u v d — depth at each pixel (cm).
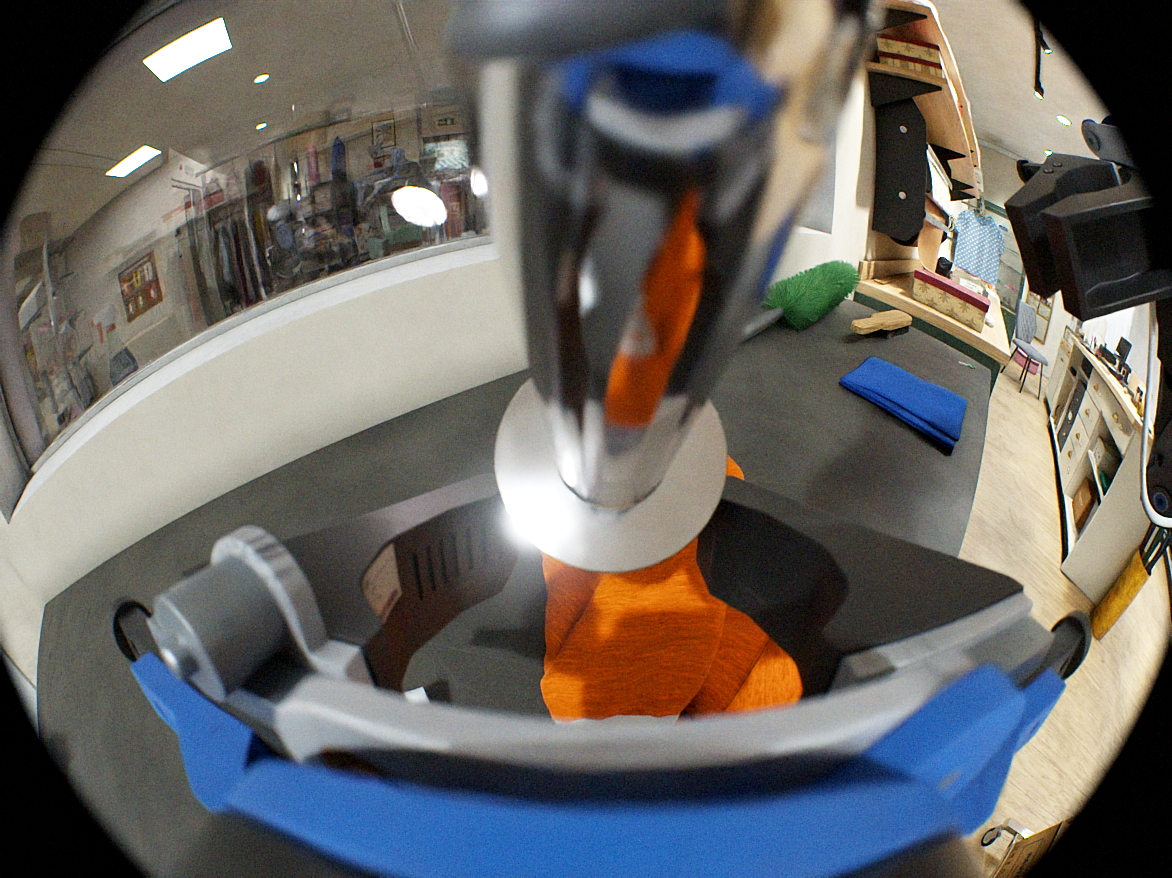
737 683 15.7
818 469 30.6
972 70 80.0
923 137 57.2
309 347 30.9
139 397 21.0
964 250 203.8
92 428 17.6
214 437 27.5
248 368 27.7
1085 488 85.1
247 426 29.7
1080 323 172.3
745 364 46.2
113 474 19.2
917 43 34.9
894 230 82.3
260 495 29.8
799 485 29.3
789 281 54.9
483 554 9.2
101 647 11.1
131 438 20.4
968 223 187.5
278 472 32.5
